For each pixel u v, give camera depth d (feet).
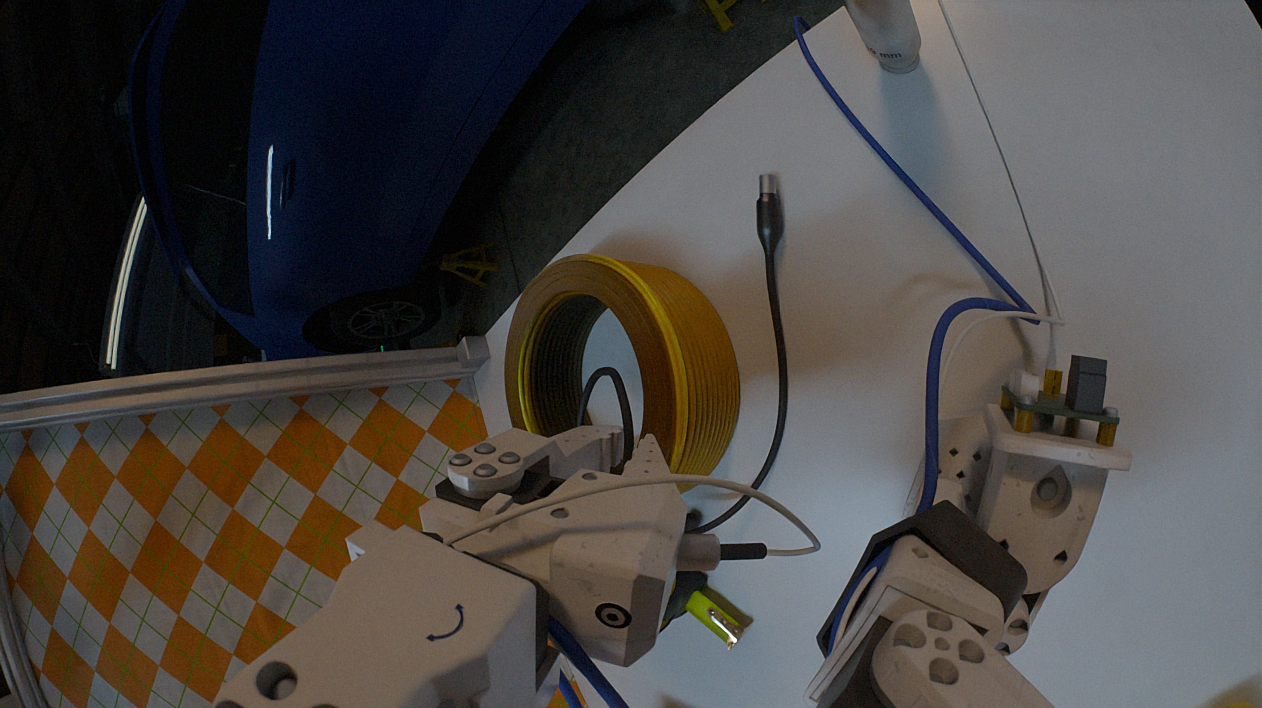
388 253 4.557
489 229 6.154
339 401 1.143
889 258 0.496
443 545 0.210
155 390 0.649
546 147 4.881
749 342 0.685
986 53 0.302
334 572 0.933
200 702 0.435
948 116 0.382
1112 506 0.254
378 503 1.116
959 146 0.384
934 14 0.335
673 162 0.754
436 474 1.287
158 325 5.733
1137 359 0.231
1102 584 0.244
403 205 3.861
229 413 0.865
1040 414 0.265
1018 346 0.372
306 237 3.513
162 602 0.498
